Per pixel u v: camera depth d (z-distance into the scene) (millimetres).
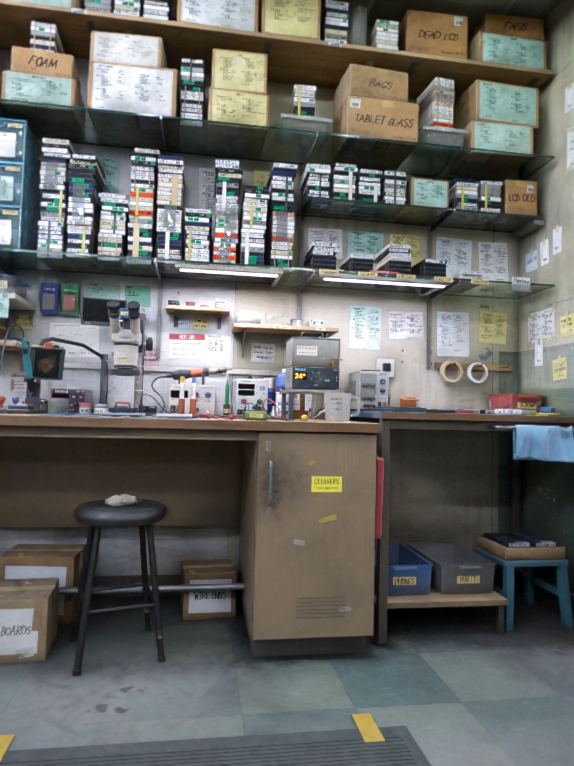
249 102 2164
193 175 2386
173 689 1532
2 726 1336
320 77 2423
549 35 2422
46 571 1970
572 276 2216
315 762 1226
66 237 2146
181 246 2147
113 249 2111
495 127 2322
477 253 2572
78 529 2242
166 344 2333
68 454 2201
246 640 1869
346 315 2460
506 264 2590
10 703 1439
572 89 2253
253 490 1803
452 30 2310
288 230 2223
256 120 2166
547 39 2436
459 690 1569
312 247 2236
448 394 2515
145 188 2160
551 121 2387
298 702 1481
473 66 2318
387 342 2483
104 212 2114
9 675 1586
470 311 2552
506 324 2575
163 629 1943
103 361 2236
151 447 2251
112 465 2225
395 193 2299
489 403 2501
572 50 2264
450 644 1880
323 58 2291
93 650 1762
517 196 2384
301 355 1954
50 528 2226
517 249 2604
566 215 2266
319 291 2446
